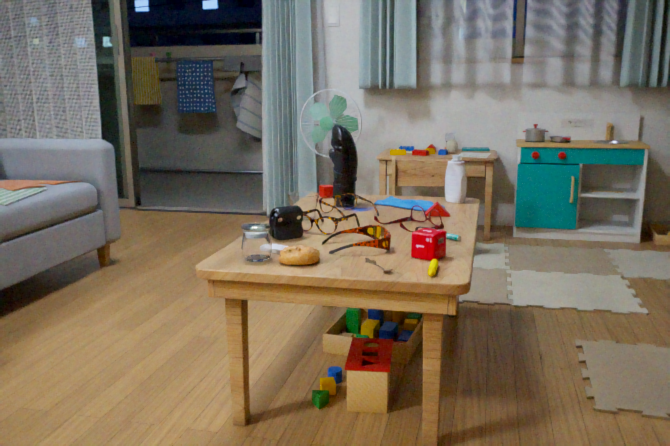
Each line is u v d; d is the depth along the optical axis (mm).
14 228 2274
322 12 3652
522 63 3461
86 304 2423
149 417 1602
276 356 1949
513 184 3602
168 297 2493
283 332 2135
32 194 2442
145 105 5926
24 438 1513
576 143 3259
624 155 3169
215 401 1679
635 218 3289
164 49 5771
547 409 1622
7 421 1590
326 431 1530
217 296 1466
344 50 3667
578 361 1894
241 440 1496
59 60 4073
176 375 1830
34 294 2544
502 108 3532
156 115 5921
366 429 1537
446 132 3629
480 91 3541
